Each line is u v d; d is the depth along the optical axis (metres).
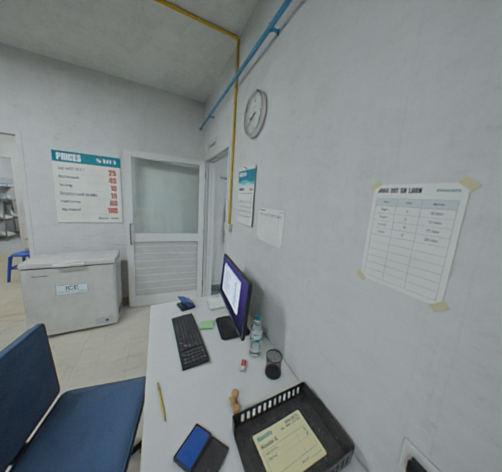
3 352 0.771
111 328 2.190
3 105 1.887
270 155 1.152
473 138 0.412
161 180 2.617
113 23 1.510
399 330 0.542
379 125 0.586
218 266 3.219
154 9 1.369
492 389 0.392
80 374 1.629
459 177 0.432
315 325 0.834
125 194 2.343
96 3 1.356
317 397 0.827
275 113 1.099
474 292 0.413
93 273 2.048
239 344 1.125
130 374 1.661
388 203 0.563
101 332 2.118
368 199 0.619
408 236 0.519
